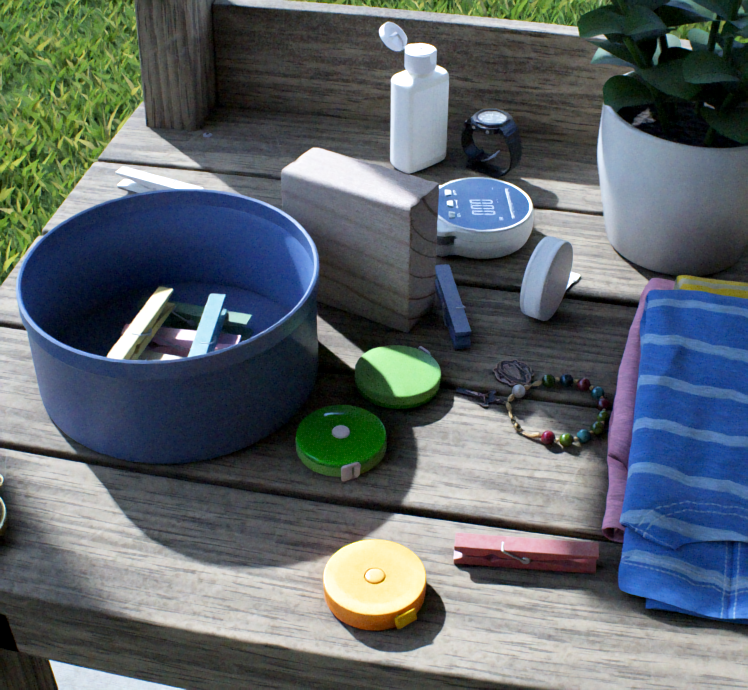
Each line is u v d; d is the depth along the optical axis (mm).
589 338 773
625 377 713
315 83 990
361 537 638
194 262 793
